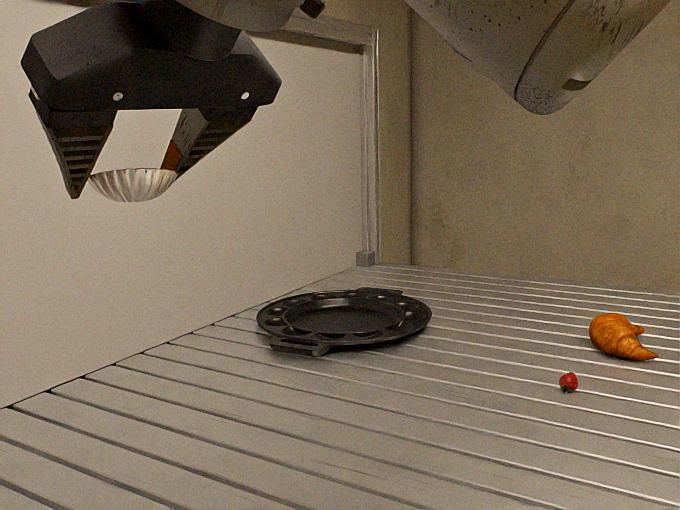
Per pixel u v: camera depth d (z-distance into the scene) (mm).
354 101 1577
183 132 438
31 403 857
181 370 962
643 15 214
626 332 955
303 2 333
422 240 2345
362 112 1603
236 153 1209
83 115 350
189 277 1128
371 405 828
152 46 333
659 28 1842
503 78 257
